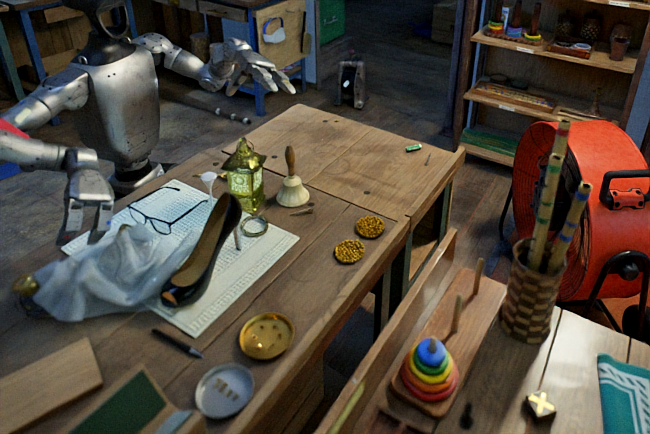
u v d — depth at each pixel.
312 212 1.203
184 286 0.926
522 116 2.829
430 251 1.491
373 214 1.203
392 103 3.469
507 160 2.645
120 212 1.179
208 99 3.443
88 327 0.899
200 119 3.186
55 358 0.827
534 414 0.812
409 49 4.442
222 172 1.342
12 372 0.818
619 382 0.879
